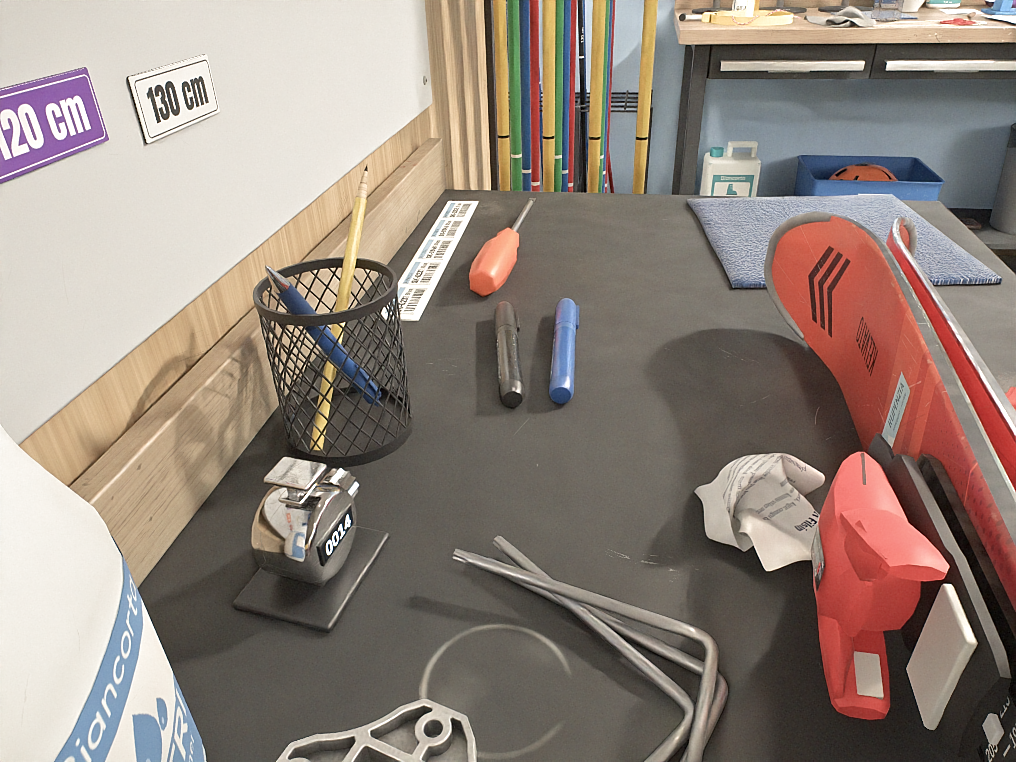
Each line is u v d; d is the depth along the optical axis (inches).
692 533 14.82
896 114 107.17
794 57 85.48
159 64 13.92
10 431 11.05
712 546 14.50
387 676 12.17
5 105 10.49
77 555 7.23
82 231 12.24
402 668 12.29
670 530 14.91
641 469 16.60
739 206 31.08
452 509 15.63
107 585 7.84
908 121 107.40
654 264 26.55
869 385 16.56
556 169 40.63
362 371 17.23
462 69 41.79
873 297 16.92
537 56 45.16
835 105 107.85
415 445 17.60
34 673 6.33
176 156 14.61
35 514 6.66
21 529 6.41
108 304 12.96
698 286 24.85
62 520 7.12
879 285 16.56
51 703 6.51
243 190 17.21
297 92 19.60
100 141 12.40
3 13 10.46
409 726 6.98
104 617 7.65
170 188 14.49
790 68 84.96
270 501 13.00
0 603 6.08
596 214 31.29
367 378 17.49
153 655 8.93
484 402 19.12
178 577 14.17
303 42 19.76
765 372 20.02
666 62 108.47
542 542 14.72
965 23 80.60
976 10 92.62
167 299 14.62
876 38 81.44
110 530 13.04
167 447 14.54
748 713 11.43
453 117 40.46
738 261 26.07
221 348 17.07
